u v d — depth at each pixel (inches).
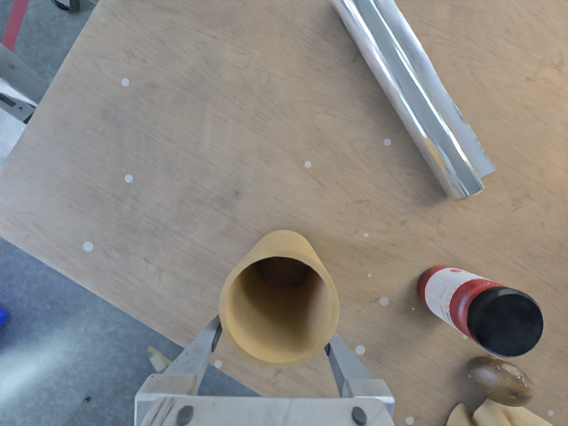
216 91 9.69
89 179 9.80
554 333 9.77
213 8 9.63
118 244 9.85
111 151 9.77
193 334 9.89
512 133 9.63
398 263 9.77
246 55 9.66
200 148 9.74
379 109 9.66
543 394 9.82
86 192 9.81
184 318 9.88
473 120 9.63
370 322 9.82
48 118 9.77
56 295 40.27
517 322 6.63
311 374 9.88
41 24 39.42
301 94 9.67
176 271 9.85
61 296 40.26
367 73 9.63
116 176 9.79
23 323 40.41
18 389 40.63
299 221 9.77
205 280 9.84
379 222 9.74
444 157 8.46
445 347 9.82
